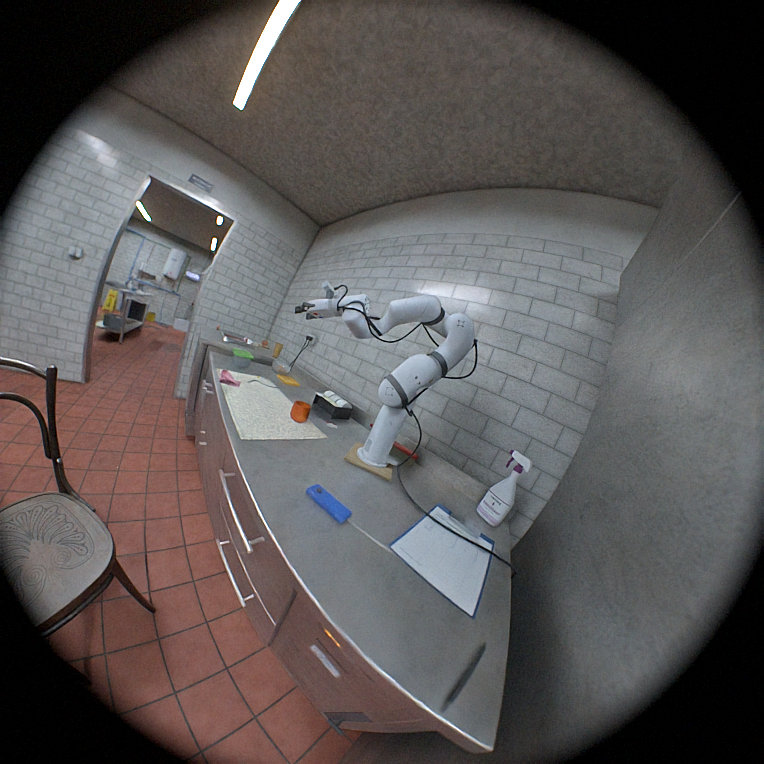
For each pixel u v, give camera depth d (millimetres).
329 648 189
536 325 655
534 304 663
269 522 272
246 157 916
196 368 1063
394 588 236
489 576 298
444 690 81
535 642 137
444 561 322
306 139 760
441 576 279
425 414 904
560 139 294
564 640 98
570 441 528
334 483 473
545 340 629
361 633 149
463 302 864
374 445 641
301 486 405
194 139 561
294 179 1219
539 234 640
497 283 769
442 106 398
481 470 714
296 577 201
